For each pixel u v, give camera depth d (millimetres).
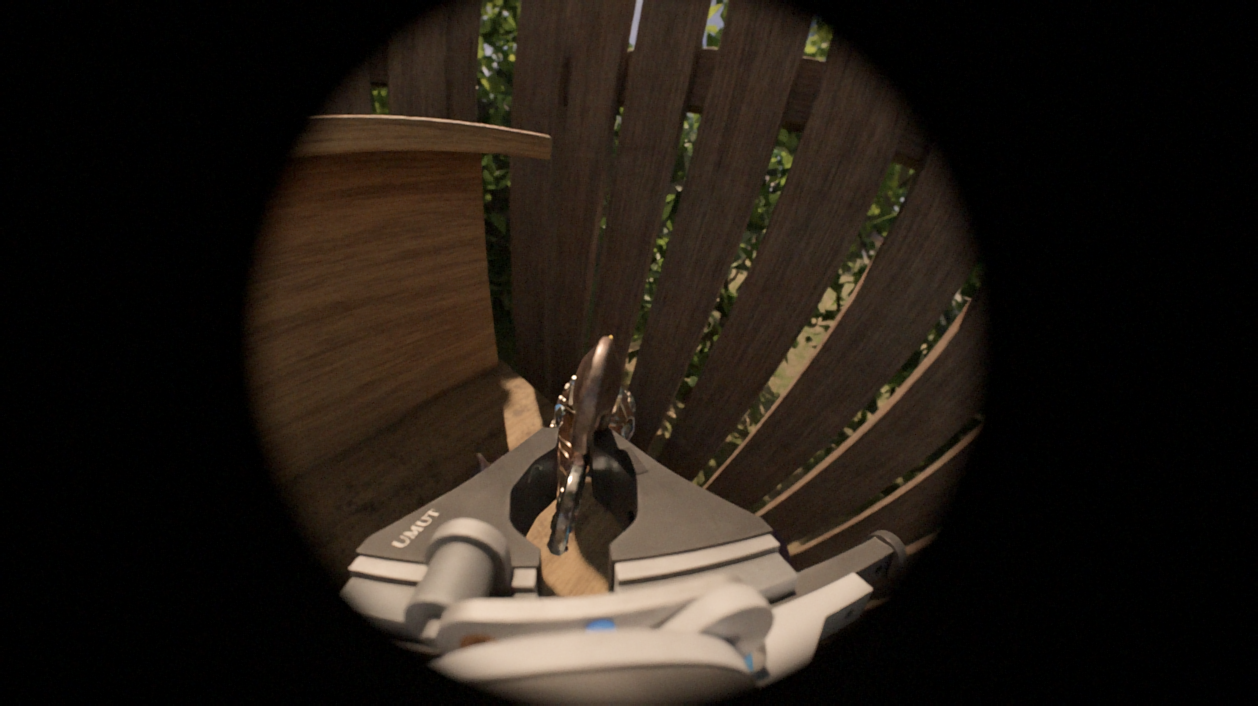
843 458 302
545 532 266
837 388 279
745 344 334
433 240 275
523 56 372
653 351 436
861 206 204
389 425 323
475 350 402
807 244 248
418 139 130
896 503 265
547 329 621
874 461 275
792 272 268
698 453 462
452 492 67
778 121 217
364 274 229
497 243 2013
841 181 206
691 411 434
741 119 236
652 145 305
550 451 100
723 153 261
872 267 218
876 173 185
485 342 412
